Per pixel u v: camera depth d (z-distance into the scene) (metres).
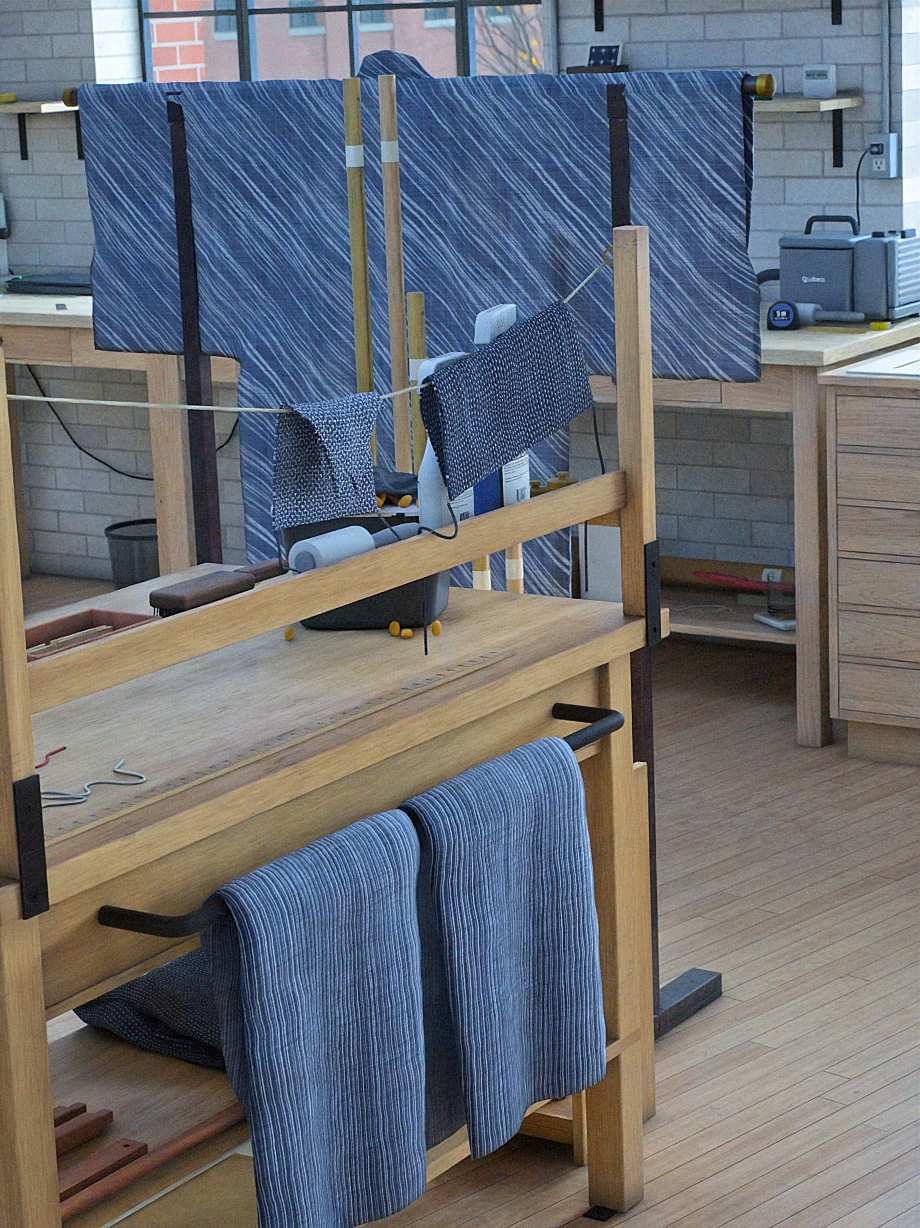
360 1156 3.129
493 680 3.434
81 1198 3.367
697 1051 4.508
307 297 4.635
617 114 4.246
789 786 5.956
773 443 7.034
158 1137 3.597
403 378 4.150
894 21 6.624
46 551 8.469
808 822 5.699
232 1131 3.607
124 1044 3.922
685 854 5.523
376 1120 3.138
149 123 4.746
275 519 3.118
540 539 4.480
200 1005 3.966
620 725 3.593
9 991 2.785
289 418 3.123
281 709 3.336
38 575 8.476
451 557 3.368
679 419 7.168
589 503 3.634
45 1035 2.838
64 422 8.321
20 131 8.172
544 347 3.525
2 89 8.185
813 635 6.189
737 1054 4.489
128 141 4.775
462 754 3.486
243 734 3.230
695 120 4.176
